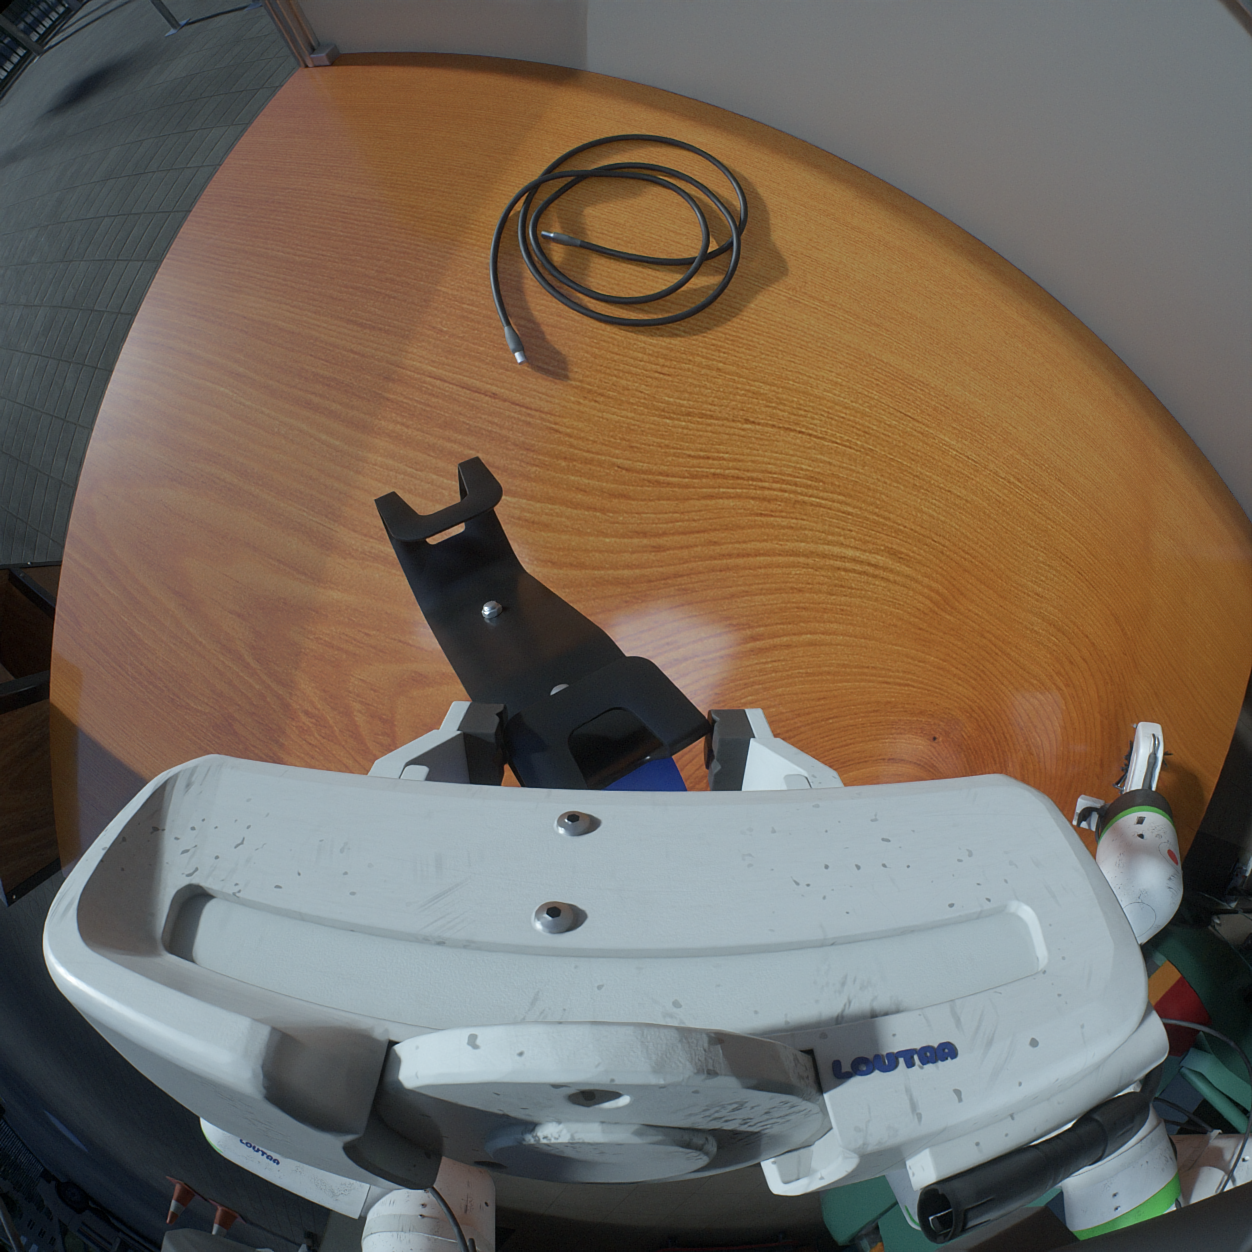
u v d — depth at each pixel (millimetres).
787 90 391
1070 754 584
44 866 499
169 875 68
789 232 482
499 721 143
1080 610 560
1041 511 540
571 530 506
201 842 77
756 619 528
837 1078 50
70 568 458
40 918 1309
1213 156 141
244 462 470
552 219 465
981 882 79
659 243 476
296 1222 1676
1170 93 119
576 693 153
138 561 469
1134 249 336
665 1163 52
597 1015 63
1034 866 81
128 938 52
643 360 491
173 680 489
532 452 494
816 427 510
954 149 371
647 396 496
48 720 512
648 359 491
